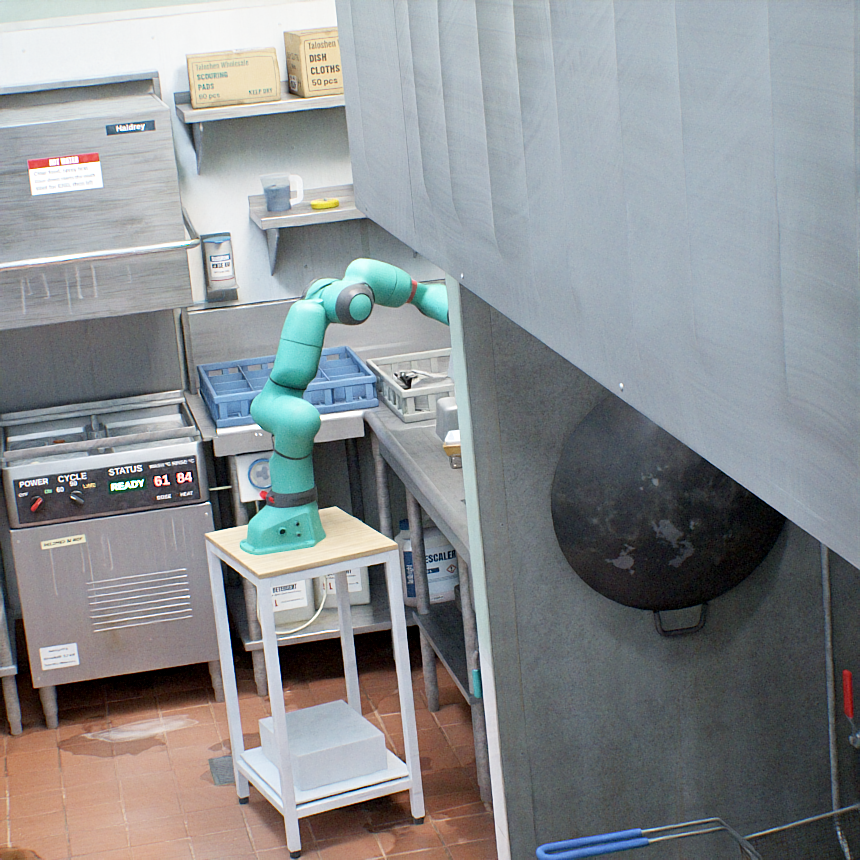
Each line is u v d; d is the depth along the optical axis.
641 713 3.322
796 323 1.352
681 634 3.305
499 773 3.340
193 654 6.432
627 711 3.317
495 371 3.144
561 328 1.962
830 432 1.326
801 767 3.403
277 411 5.306
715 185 1.471
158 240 6.099
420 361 7.023
